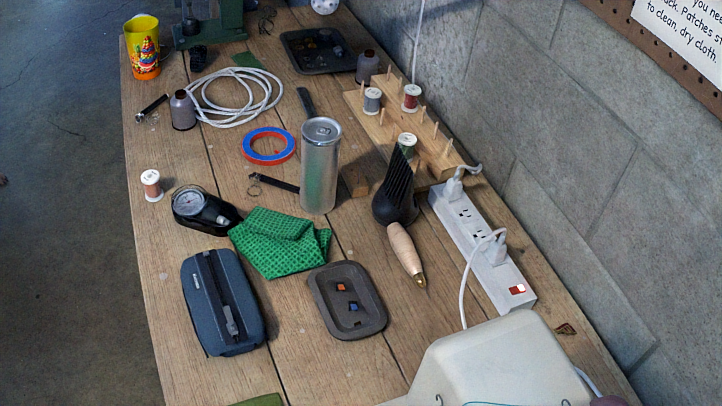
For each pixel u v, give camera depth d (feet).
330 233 2.741
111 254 5.519
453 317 2.485
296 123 3.391
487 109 3.149
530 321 1.394
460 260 2.734
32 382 4.294
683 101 1.798
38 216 5.756
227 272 2.382
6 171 6.221
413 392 1.533
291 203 2.904
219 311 2.231
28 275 5.151
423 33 3.653
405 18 3.845
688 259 1.924
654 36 1.765
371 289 2.505
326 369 2.239
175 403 2.037
